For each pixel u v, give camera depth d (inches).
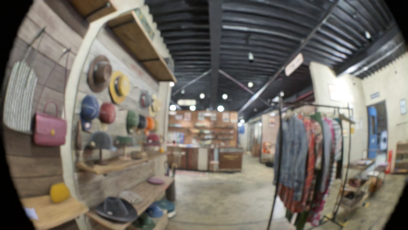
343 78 98.33
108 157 40.35
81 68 26.63
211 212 78.18
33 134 9.14
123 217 27.45
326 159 30.31
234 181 150.79
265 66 126.43
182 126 284.90
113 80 42.44
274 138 264.24
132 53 53.64
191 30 82.07
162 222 52.27
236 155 200.42
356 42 48.17
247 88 188.92
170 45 98.21
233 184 139.84
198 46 97.58
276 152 47.59
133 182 55.88
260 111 342.06
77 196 21.01
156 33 77.31
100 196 31.07
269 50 95.78
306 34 69.36
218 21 59.70
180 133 274.93
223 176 173.58
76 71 24.76
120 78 43.62
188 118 295.02
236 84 173.98
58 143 16.11
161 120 101.26
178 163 200.81
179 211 76.44
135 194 43.36
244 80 158.55
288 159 39.15
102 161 29.88
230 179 159.41
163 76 82.32
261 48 95.98
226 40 89.14
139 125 62.44
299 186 28.76
